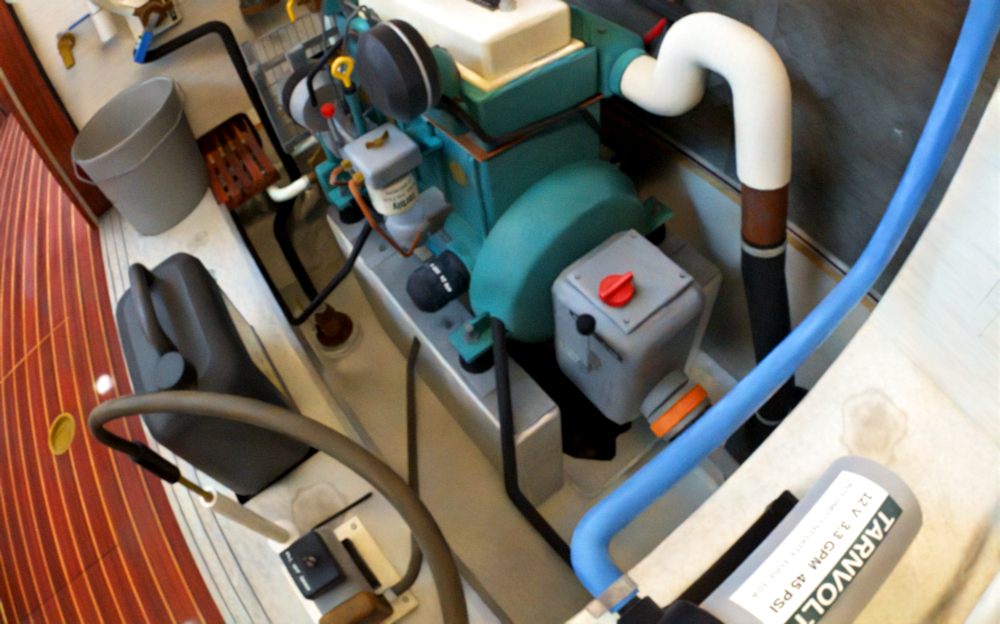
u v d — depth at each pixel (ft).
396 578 2.173
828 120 2.411
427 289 2.906
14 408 2.772
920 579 0.987
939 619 0.914
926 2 1.562
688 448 1.016
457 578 0.892
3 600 1.949
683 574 1.097
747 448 3.383
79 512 2.359
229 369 1.921
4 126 5.714
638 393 2.896
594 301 2.636
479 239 2.938
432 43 2.354
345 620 1.830
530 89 2.275
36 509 2.347
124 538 2.288
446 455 4.415
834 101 2.309
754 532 1.083
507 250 2.713
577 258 2.881
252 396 2.030
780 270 2.484
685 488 4.118
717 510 1.170
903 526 0.804
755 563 0.872
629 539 3.923
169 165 3.225
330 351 4.937
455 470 4.332
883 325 1.352
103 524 2.327
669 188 3.819
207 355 1.933
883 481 0.852
